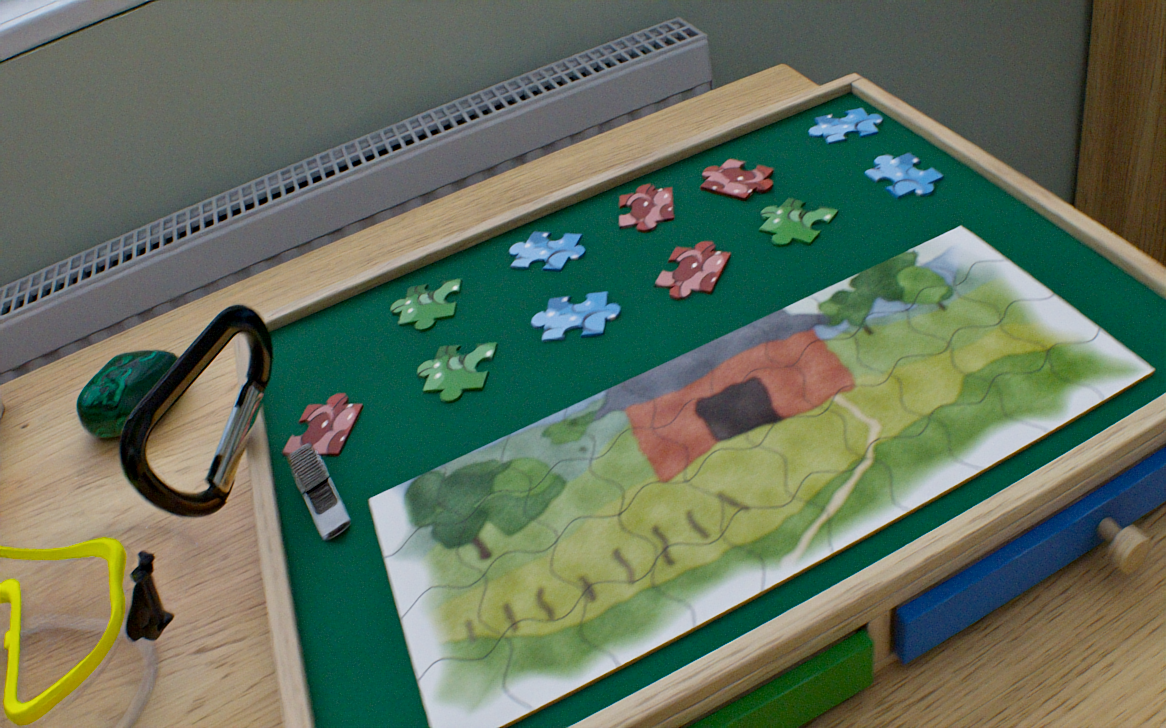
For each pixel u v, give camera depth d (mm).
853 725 401
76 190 924
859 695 411
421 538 468
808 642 386
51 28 854
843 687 397
